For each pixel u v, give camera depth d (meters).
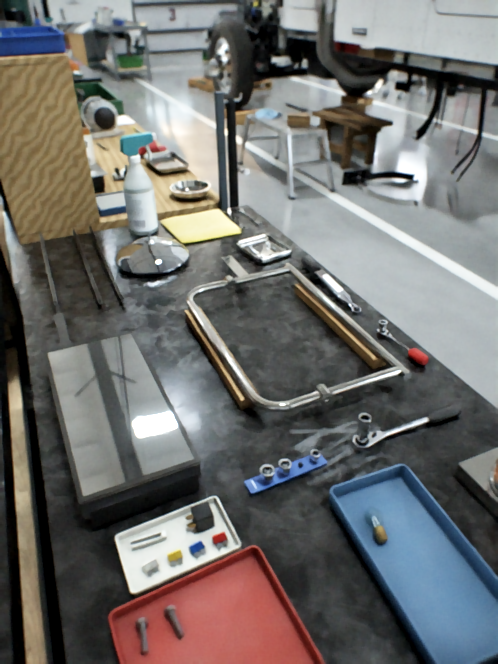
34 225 1.632
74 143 1.552
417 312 2.833
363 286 3.084
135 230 1.534
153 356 1.043
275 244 1.460
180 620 0.607
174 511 0.736
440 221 3.879
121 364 0.940
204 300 1.222
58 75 1.443
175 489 0.740
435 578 0.644
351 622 0.604
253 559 0.669
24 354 2.277
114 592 0.640
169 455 0.758
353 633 0.594
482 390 2.290
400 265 3.299
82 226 1.695
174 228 1.557
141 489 0.720
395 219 3.928
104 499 0.704
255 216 1.651
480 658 0.543
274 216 4.025
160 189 1.974
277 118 4.645
